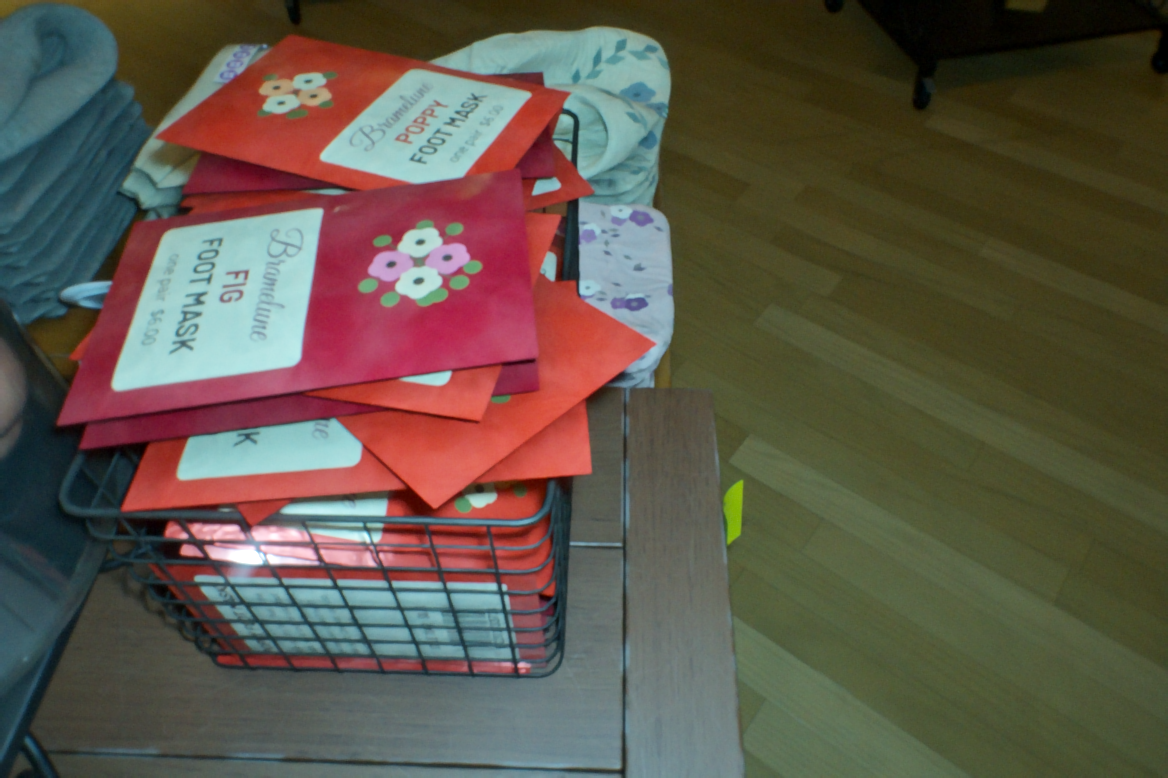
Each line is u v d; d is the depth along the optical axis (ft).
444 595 1.449
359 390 1.168
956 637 4.260
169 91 7.679
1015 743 3.926
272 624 1.571
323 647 1.625
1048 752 3.899
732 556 4.569
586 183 1.595
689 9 8.585
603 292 2.599
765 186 6.675
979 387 5.318
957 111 7.333
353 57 1.731
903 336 5.609
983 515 4.717
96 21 2.906
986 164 6.832
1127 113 7.286
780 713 4.026
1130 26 7.416
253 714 1.714
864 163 6.858
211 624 1.608
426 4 8.715
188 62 8.009
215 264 1.303
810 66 7.843
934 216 6.413
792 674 4.147
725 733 1.680
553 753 1.659
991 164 6.832
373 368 1.142
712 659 1.778
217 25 8.472
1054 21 7.528
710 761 1.646
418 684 1.750
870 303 5.814
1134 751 3.898
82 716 1.715
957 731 3.964
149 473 1.211
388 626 1.533
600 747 1.665
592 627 1.826
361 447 1.210
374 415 1.209
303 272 1.274
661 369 2.734
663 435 2.159
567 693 1.735
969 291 5.880
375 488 1.169
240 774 1.639
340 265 1.276
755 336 5.624
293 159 1.485
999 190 6.611
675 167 6.850
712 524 1.988
